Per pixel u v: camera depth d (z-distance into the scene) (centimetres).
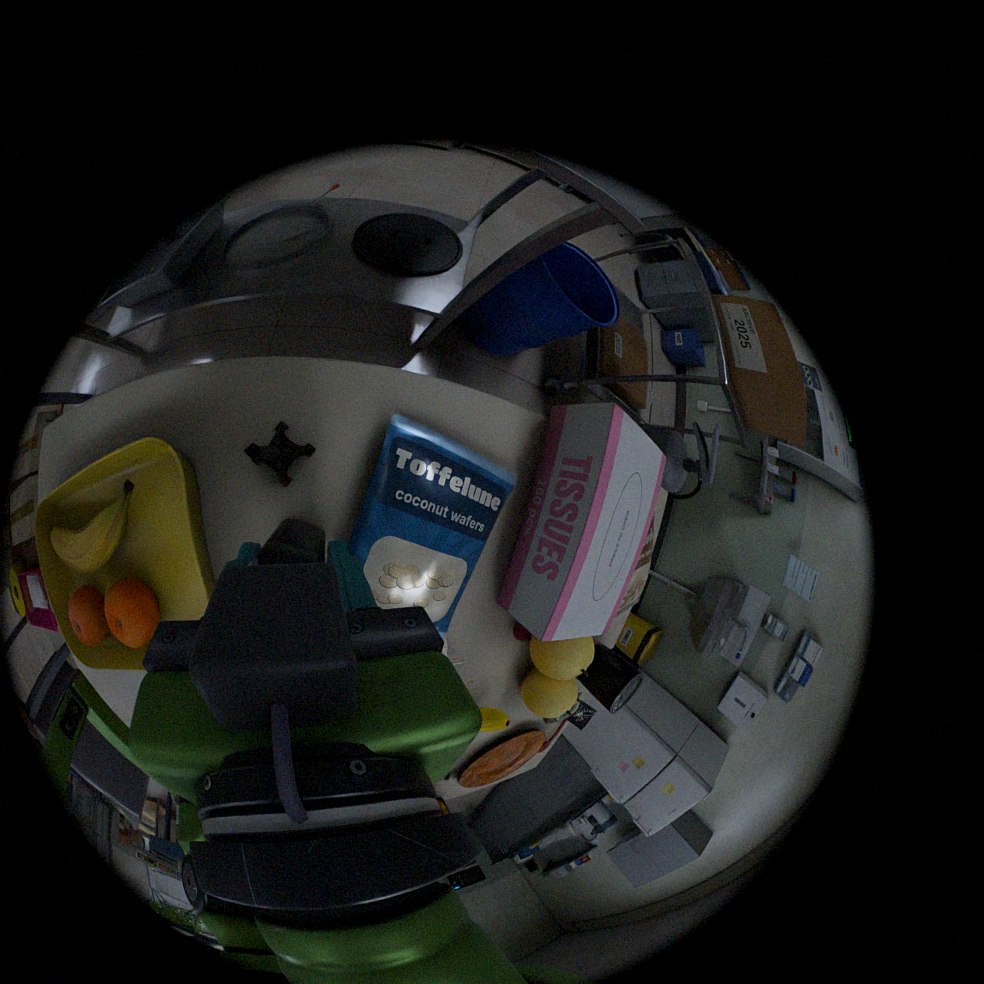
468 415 20.7
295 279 32.2
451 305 45.3
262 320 49.2
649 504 22.2
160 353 35.0
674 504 148.6
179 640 5.4
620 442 17.7
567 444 21.2
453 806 250.3
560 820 155.8
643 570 33.9
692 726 108.0
